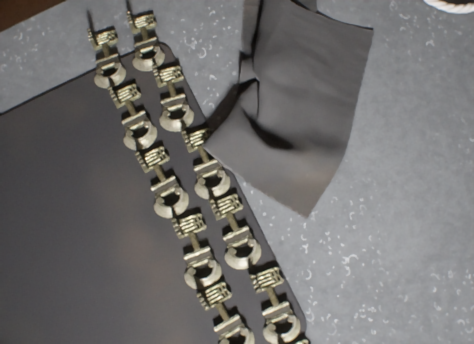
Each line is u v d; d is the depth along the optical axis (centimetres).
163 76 58.3
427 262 53.1
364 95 58.1
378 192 55.1
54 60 60.3
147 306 52.4
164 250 53.8
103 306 52.5
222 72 59.2
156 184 54.9
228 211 54.7
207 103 58.3
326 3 61.3
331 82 58.1
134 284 53.0
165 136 57.0
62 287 53.1
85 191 55.7
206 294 52.0
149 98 58.3
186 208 54.9
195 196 55.2
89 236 54.4
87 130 57.5
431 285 52.4
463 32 60.0
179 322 51.9
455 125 56.9
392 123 57.1
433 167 55.7
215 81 58.9
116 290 52.9
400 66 58.9
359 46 59.5
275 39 57.7
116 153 56.7
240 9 61.4
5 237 54.6
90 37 58.5
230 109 56.1
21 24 61.9
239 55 59.7
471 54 59.2
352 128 57.1
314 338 51.4
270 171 55.4
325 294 52.6
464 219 54.1
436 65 58.9
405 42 59.7
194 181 55.6
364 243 53.8
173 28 60.9
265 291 52.5
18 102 59.1
